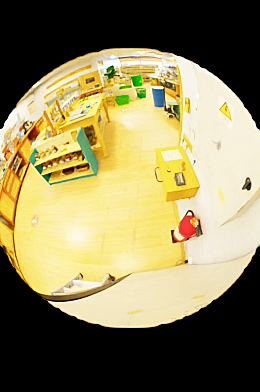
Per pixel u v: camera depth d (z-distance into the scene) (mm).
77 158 1854
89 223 1682
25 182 2437
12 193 1917
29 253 1447
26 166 2613
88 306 161
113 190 1899
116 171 2075
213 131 311
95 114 1556
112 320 89
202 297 119
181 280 416
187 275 487
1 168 1576
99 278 1258
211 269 385
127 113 3127
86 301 203
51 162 1894
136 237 1506
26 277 1007
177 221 1509
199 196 821
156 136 2406
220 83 99
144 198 1763
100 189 1942
